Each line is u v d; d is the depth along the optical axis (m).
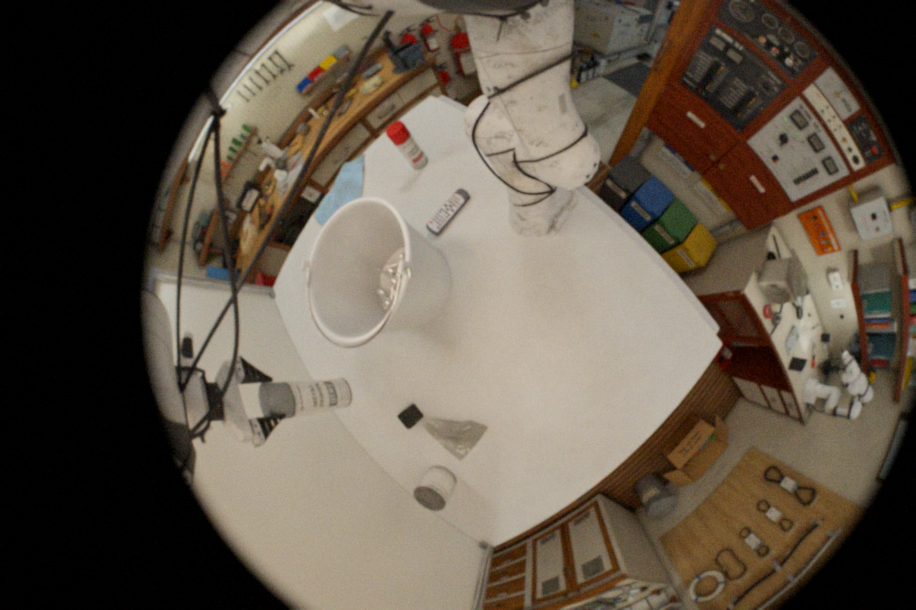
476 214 0.665
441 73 1.183
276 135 0.580
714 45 0.301
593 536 1.021
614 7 0.977
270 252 0.782
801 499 0.342
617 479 1.451
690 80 0.526
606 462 0.615
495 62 0.147
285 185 0.687
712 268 1.181
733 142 0.607
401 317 0.426
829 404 0.472
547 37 0.119
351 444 0.587
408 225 0.422
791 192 0.516
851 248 0.353
